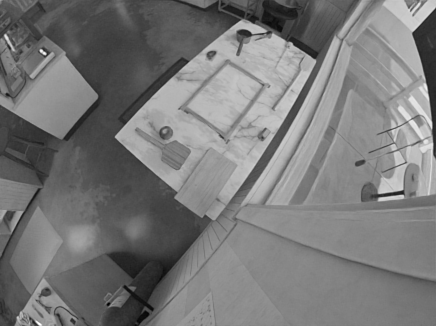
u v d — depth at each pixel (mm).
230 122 1037
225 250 695
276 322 187
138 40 2379
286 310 194
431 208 62
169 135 954
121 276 1379
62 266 1466
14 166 1434
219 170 938
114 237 1600
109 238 1595
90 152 1864
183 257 1458
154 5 2695
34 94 1192
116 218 1658
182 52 2273
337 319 113
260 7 2357
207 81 1102
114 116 1992
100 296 957
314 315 145
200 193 904
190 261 1093
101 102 2055
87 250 1545
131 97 2064
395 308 63
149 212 1682
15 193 1336
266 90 1106
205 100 1081
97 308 828
